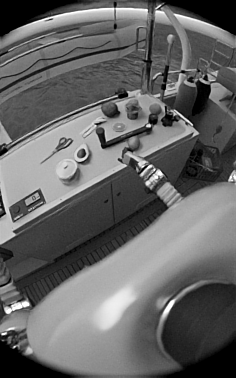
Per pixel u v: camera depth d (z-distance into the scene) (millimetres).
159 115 975
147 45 764
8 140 1030
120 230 1509
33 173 781
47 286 1252
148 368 66
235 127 1422
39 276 1290
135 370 62
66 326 88
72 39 1258
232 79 1189
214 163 1860
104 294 103
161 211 1589
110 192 906
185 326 68
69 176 695
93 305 98
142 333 85
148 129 847
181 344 61
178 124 941
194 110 1549
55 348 76
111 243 1454
